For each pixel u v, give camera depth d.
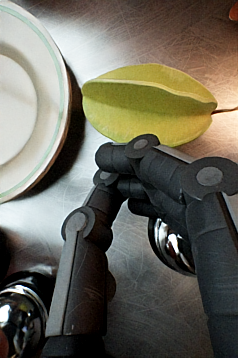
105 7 0.197
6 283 0.198
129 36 0.192
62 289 0.072
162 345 0.180
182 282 0.178
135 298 0.185
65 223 0.097
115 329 0.187
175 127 0.148
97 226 0.091
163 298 0.180
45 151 0.178
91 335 0.065
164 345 0.179
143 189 0.097
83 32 0.200
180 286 0.178
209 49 0.179
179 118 0.146
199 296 0.175
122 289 0.187
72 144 0.200
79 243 0.084
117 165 0.086
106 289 0.079
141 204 0.118
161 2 0.187
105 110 0.156
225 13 0.177
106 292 0.078
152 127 0.151
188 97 0.122
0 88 0.205
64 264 0.080
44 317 0.177
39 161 0.178
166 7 0.186
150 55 0.188
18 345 0.158
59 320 0.065
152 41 0.188
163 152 0.070
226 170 0.053
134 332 0.184
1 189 0.185
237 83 0.174
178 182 0.060
